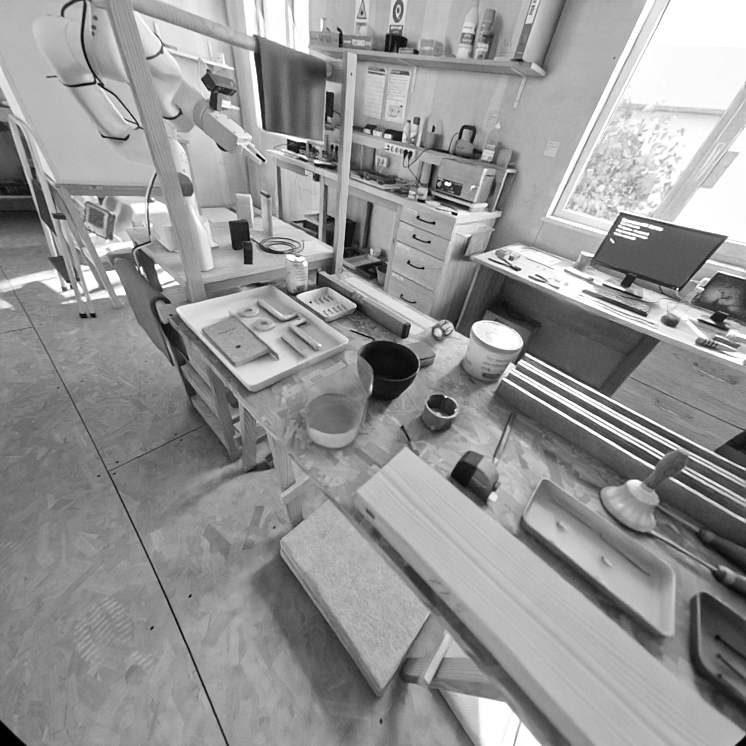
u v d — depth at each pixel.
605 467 0.626
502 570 0.403
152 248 0.937
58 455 1.260
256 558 1.082
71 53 0.655
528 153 1.964
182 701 0.827
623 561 0.482
